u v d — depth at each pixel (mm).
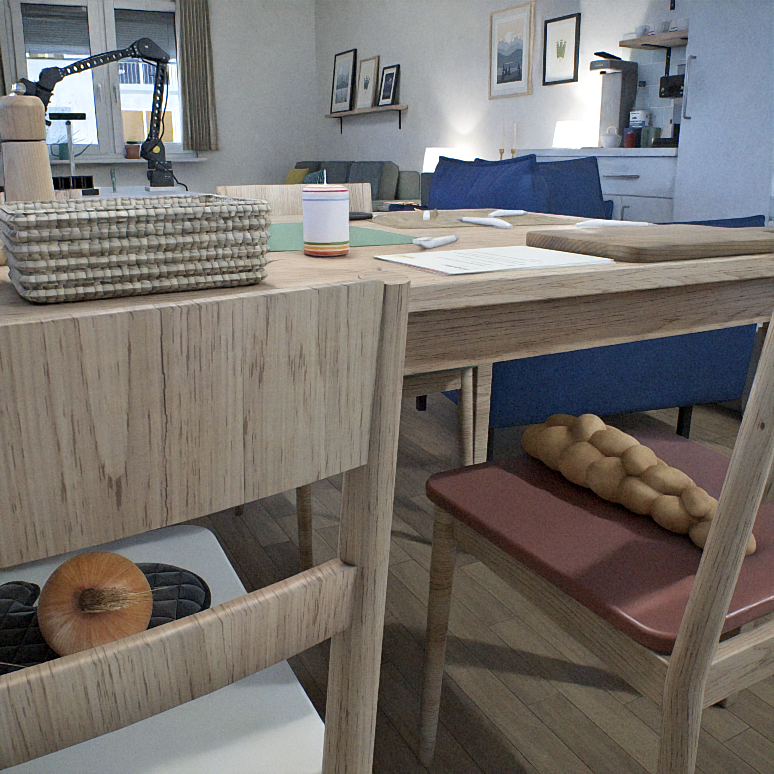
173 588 639
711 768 1039
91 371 253
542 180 1860
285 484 325
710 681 619
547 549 759
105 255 546
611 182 2905
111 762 482
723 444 2270
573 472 886
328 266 731
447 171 2300
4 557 261
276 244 922
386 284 322
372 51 5698
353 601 388
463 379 1526
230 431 296
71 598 515
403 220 1280
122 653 309
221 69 6296
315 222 789
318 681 1231
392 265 738
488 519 824
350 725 423
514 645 1325
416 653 1304
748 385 2420
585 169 2449
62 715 301
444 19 4780
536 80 4081
